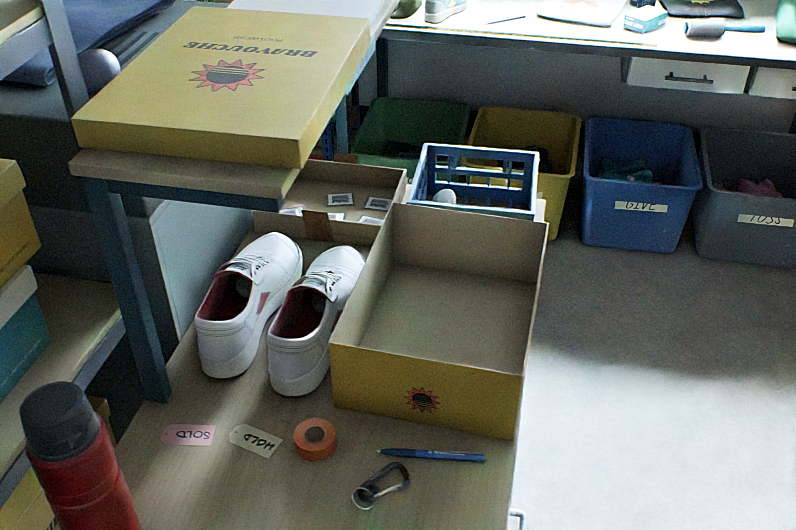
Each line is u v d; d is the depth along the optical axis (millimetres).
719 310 2545
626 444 2123
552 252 2789
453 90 3326
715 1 2549
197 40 1034
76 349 1063
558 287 2638
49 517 1133
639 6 2544
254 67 968
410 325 1228
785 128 3132
